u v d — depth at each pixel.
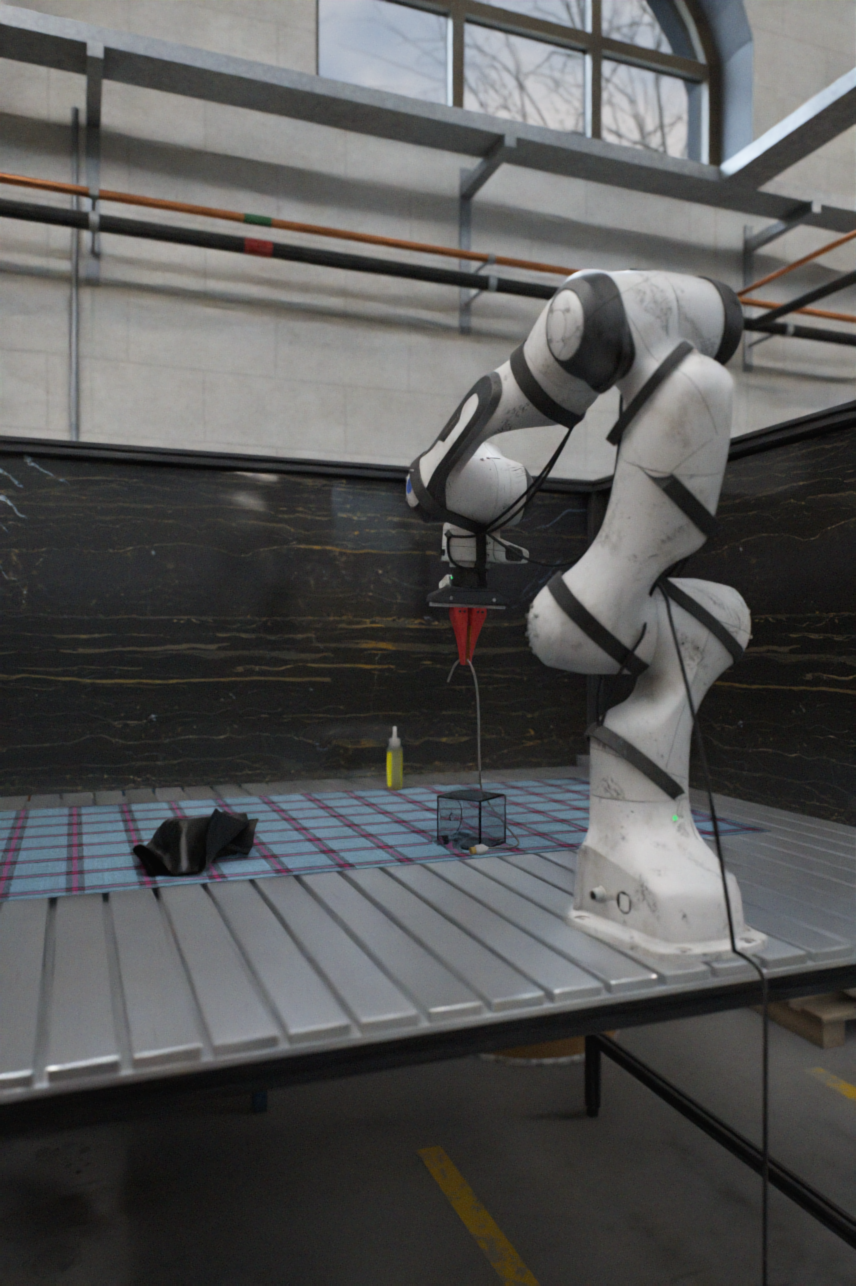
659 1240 1.825
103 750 1.916
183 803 1.774
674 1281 1.709
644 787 1.003
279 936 0.981
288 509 2.057
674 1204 1.942
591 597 0.989
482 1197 1.965
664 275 0.946
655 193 3.208
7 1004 0.796
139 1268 1.740
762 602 1.783
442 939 0.973
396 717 2.149
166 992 0.824
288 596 2.057
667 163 3.051
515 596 2.261
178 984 0.844
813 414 1.622
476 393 1.157
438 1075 2.516
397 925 1.044
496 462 1.297
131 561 1.936
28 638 1.864
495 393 1.130
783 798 1.729
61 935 0.983
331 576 2.093
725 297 0.962
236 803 1.776
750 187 3.164
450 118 2.773
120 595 1.928
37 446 1.849
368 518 2.124
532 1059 2.575
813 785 1.659
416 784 2.029
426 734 2.177
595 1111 2.298
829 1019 2.679
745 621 1.028
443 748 2.192
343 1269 1.739
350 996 0.816
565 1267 1.746
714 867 0.972
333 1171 2.060
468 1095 2.406
